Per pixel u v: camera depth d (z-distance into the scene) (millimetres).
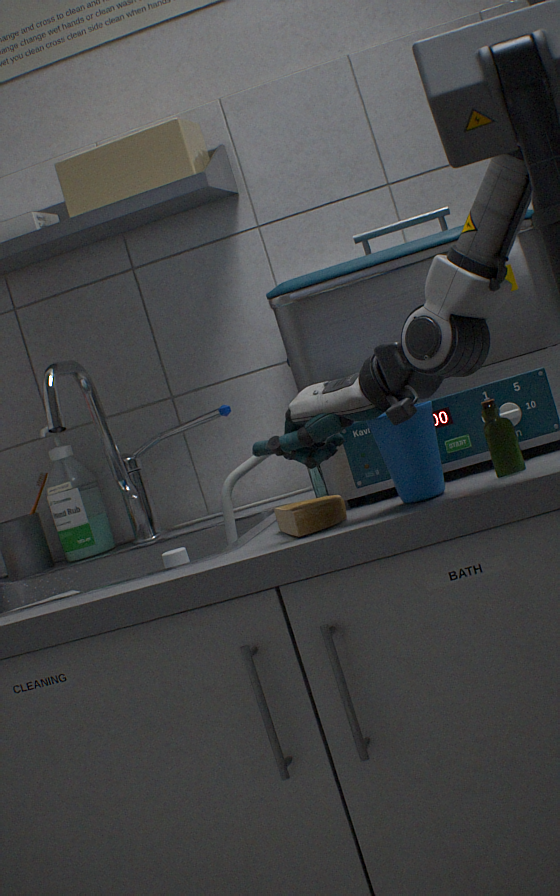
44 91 2204
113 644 1634
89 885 1675
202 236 2170
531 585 1533
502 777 1561
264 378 2174
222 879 1640
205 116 2150
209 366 2189
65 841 1674
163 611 1597
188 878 1648
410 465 1587
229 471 2200
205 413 2096
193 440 2207
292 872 1622
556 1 1126
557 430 1680
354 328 1718
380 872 1601
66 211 2205
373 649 1575
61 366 1977
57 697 1656
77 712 1653
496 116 1140
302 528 1602
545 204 1103
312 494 2105
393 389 1518
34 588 2132
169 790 1640
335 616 1579
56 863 1680
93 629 1616
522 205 1436
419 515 1529
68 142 2205
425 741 1574
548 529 1523
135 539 2145
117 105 2183
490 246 1453
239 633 1603
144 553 2091
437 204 2096
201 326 2185
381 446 1603
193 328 2188
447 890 1587
